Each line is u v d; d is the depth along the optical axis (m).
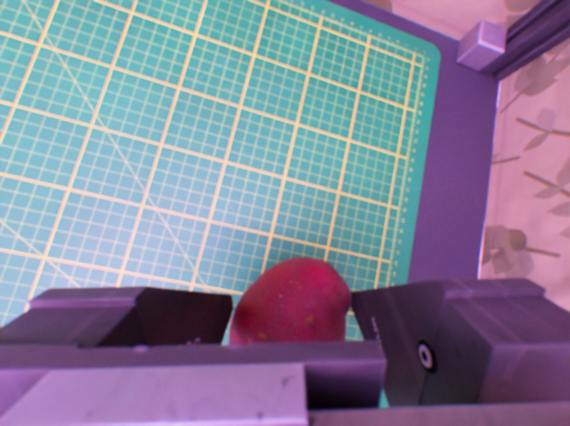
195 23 0.192
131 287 0.058
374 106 0.217
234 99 0.193
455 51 0.244
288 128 0.199
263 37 0.202
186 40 0.190
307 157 0.200
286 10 0.209
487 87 0.247
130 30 0.182
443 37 0.243
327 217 0.198
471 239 0.226
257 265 0.184
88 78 0.173
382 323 0.096
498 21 0.221
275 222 0.190
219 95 0.191
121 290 0.057
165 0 0.189
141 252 0.169
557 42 0.201
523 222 0.198
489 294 0.056
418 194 0.217
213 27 0.195
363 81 0.217
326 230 0.197
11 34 0.167
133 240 0.169
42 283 0.157
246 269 0.182
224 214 0.183
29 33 0.169
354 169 0.207
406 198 0.214
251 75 0.197
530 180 0.200
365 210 0.205
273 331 0.119
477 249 0.227
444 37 0.243
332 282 0.137
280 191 0.193
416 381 0.070
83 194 0.166
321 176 0.201
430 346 0.063
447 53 0.242
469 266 0.223
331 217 0.199
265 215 0.189
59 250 0.160
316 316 0.123
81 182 0.166
